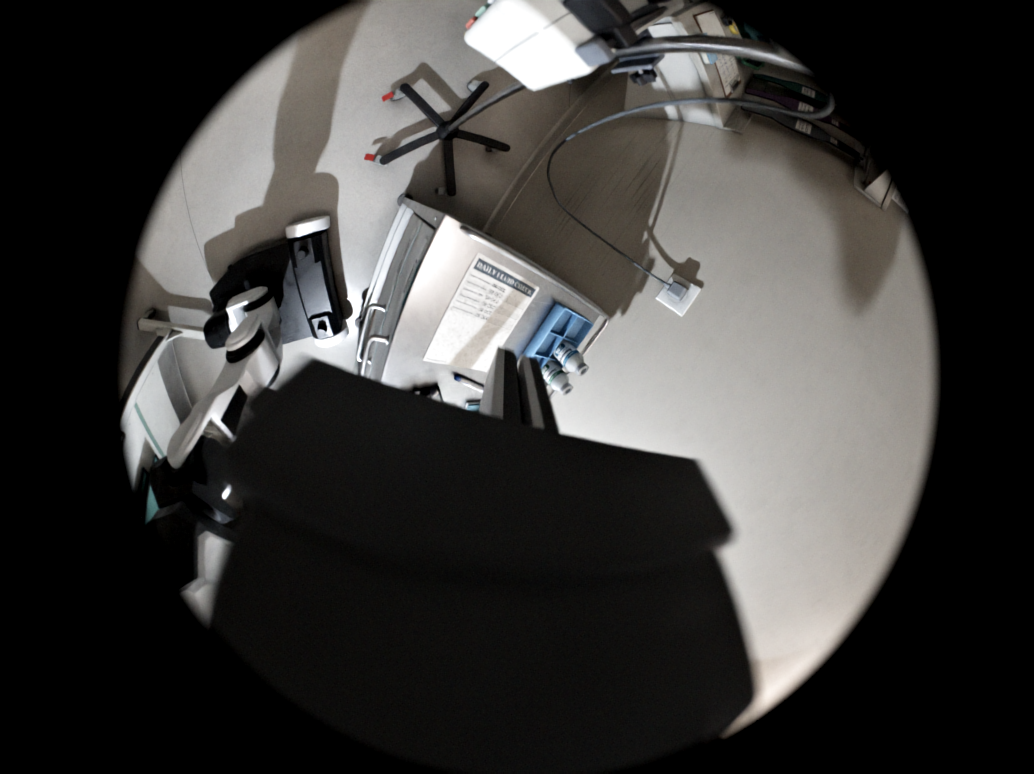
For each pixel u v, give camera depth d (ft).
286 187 1.399
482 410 0.254
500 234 3.343
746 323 1.192
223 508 0.456
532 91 2.055
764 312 1.091
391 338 1.117
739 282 1.218
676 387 1.543
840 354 0.640
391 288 1.405
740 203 1.120
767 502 0.922
